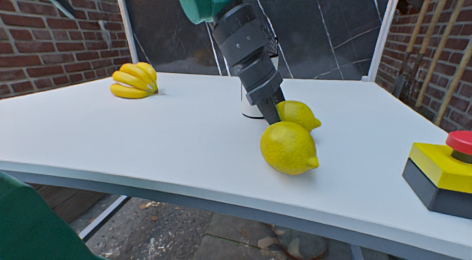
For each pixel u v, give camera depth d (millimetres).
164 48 1059
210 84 883
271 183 317
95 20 2041
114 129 494
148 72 729
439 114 1466
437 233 250
